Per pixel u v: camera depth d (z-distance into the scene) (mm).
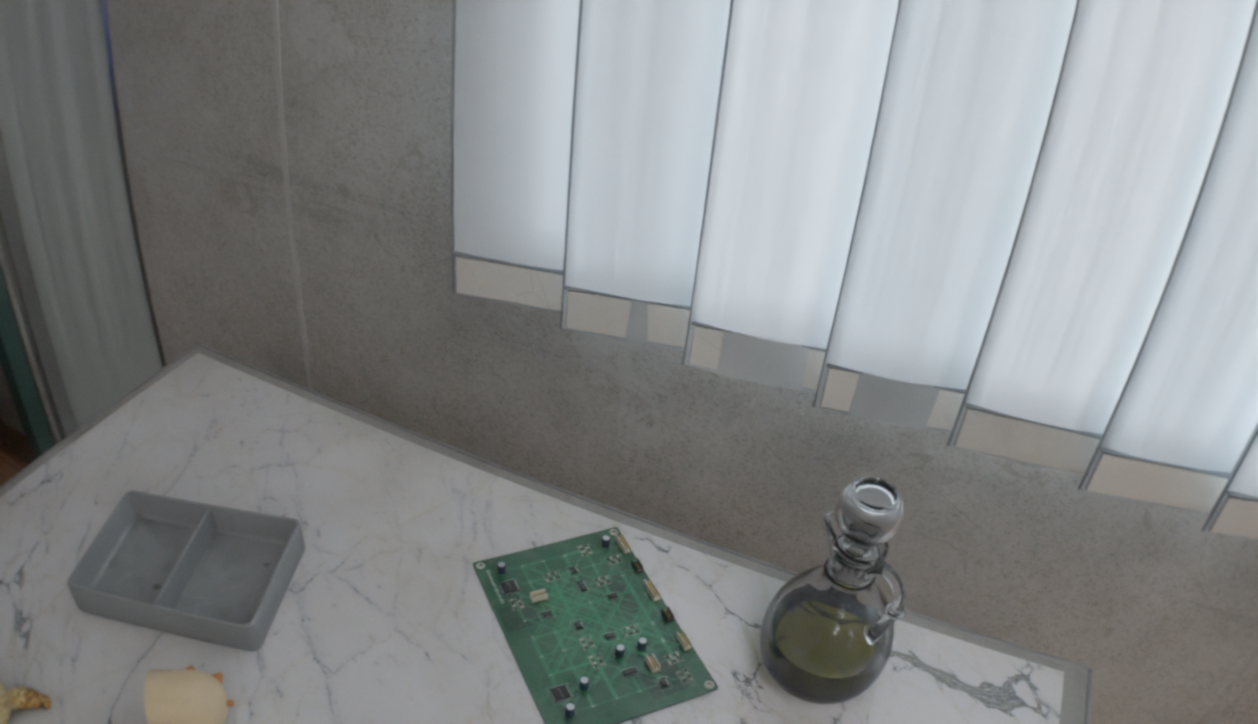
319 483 712
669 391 866
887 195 597
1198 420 585
